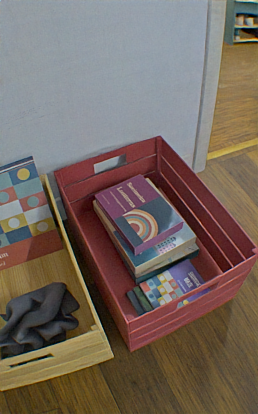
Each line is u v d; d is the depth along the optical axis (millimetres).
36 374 674
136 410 688
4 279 923
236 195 1155
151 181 1117
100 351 702
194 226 982
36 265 955
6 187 819
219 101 1605
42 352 558
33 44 635
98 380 749
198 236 979
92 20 647
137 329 662
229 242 806
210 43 804
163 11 692
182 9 704
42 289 888
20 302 805
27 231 911
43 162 913
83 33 666
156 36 747
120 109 890
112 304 708
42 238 943
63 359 642
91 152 966
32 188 851
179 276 867
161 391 721
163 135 1039
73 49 689
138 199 925
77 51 698
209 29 766
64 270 942
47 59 681
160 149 998
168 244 872
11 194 835
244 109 1555
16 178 818
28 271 941
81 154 955
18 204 858
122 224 868
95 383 744
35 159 892
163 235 857
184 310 715
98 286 894
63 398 713
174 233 894
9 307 776
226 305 876
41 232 931
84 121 869
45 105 777
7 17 553
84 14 627
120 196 935
